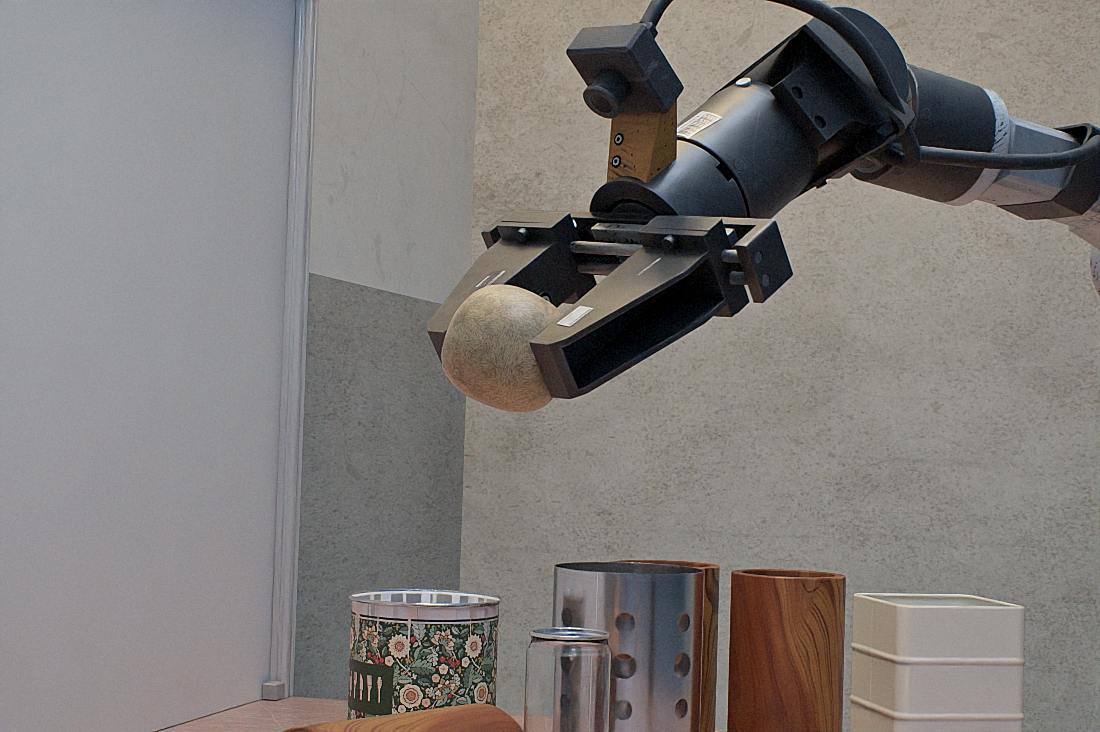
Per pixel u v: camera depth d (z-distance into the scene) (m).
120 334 1.589
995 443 2.429
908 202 2.478
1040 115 2.433
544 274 0.738
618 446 2.577
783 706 1.506
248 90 1.824
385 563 2.346
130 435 1.609
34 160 1.452
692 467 2.545
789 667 1.507
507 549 2.617
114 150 1.572
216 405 1.770
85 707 1.544
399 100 2.362
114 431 1.582
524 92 2.643
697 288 0.698
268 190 1.874
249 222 1.833
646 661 1.433
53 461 1.488
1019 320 2.428
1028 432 2.418
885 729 1.590
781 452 2.510
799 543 2.497
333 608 2.181
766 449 2.517
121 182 1.585
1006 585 2.416
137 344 1.618
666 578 1.440
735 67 2.556
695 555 2.538
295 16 1.928
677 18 2.583
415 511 2.450
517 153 2.642
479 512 2.631
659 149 0.726
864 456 2.478
